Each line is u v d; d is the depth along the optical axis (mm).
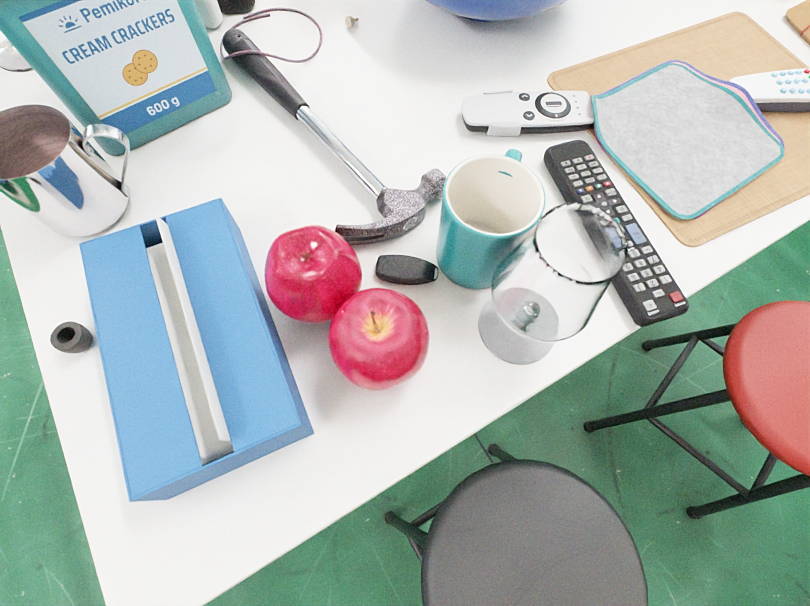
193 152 452
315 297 314
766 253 1304
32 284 387
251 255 406
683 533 995
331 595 926
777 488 773
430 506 1000
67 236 408
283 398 305
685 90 500
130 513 318
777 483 774
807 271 1283
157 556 307
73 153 346
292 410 302
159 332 321
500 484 606
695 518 992
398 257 397
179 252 348
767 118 494
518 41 536
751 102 477
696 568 967
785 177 460
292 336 375
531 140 473
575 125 463
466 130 476
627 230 406
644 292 382
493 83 506
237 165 447
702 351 1173
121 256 345
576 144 447
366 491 329
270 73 461
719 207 442
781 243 1320
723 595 948
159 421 296
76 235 397
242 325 325
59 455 1018
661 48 536
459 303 393
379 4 556
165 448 289
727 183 447
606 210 415
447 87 501
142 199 427
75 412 345
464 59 521
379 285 398
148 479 281
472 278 374
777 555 983
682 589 950
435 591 553
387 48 524
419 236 420
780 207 445
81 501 320
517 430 1074
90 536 311
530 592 554
